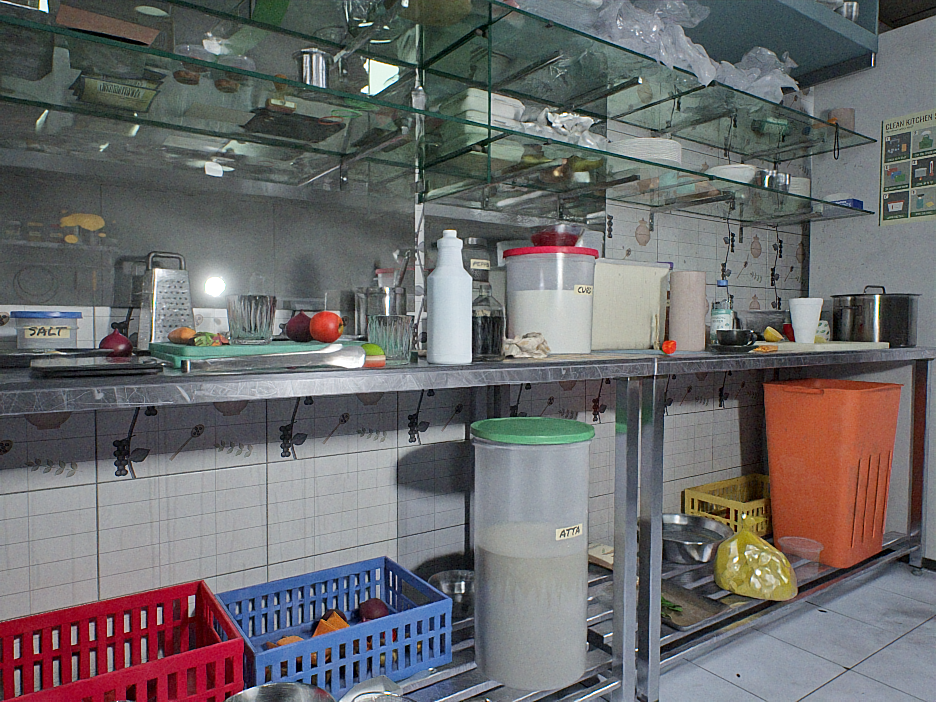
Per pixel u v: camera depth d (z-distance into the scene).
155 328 1.344
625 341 1.959
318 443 1.737
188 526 1.555
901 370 2.534
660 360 1.476
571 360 1.336
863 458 2.109
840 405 2.066
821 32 2.375
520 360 1.326
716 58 2.611
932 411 2.449
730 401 2.816
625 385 1.453
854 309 2.361
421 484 1.927
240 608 1.633
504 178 1.925
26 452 1.365
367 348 1.088
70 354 1.066
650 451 1.510
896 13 3.412
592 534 2.352
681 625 1.703
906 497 2.527
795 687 1.666
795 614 2.087
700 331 1.880
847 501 2.086
